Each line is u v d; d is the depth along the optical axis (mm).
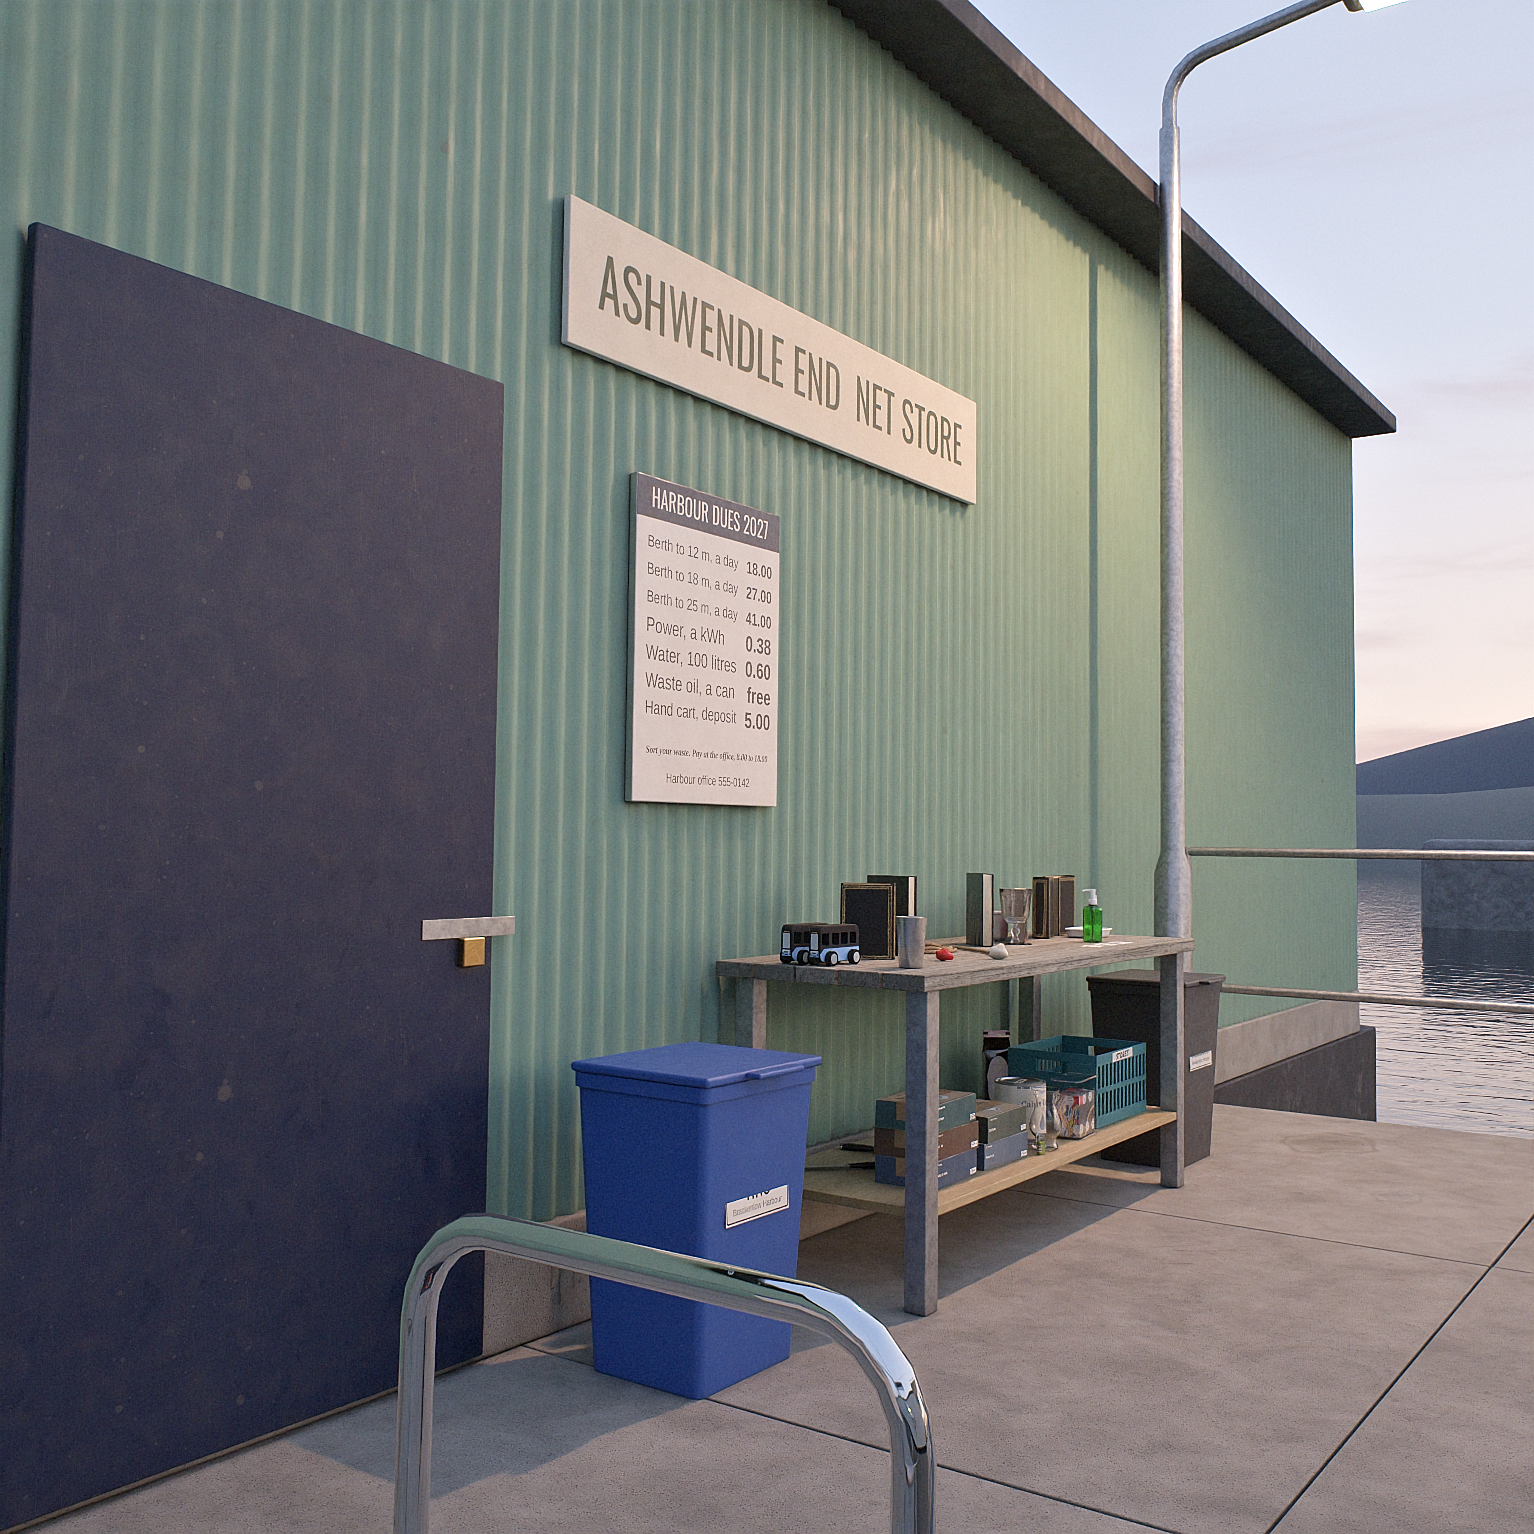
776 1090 3149
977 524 5132
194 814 2625
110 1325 2474
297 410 2821
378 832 2955
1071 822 5694
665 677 3697
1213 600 7051
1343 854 6100
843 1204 3652
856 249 4546
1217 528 7130
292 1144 2774
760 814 4077
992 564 5237
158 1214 2550
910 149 4823
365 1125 2912
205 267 2716
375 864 2947
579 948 3466
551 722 3417
